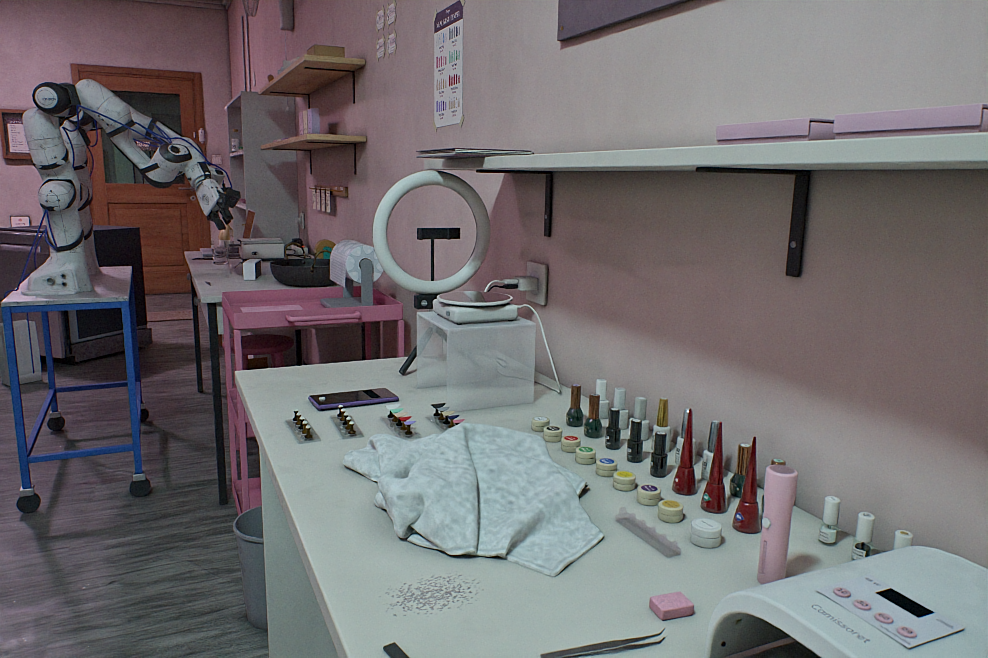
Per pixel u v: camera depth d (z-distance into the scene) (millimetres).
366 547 821
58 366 4499
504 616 696
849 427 868
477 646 650
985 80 701
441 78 2001
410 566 782
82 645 1855
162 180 2644
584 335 1406
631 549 827
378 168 2629
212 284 2753
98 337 4668
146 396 3929
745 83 984
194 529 2470
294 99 4070
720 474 918
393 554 806
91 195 3133
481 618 692
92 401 3826
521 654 641
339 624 679
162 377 4300
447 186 1539
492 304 1308
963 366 739
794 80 909
